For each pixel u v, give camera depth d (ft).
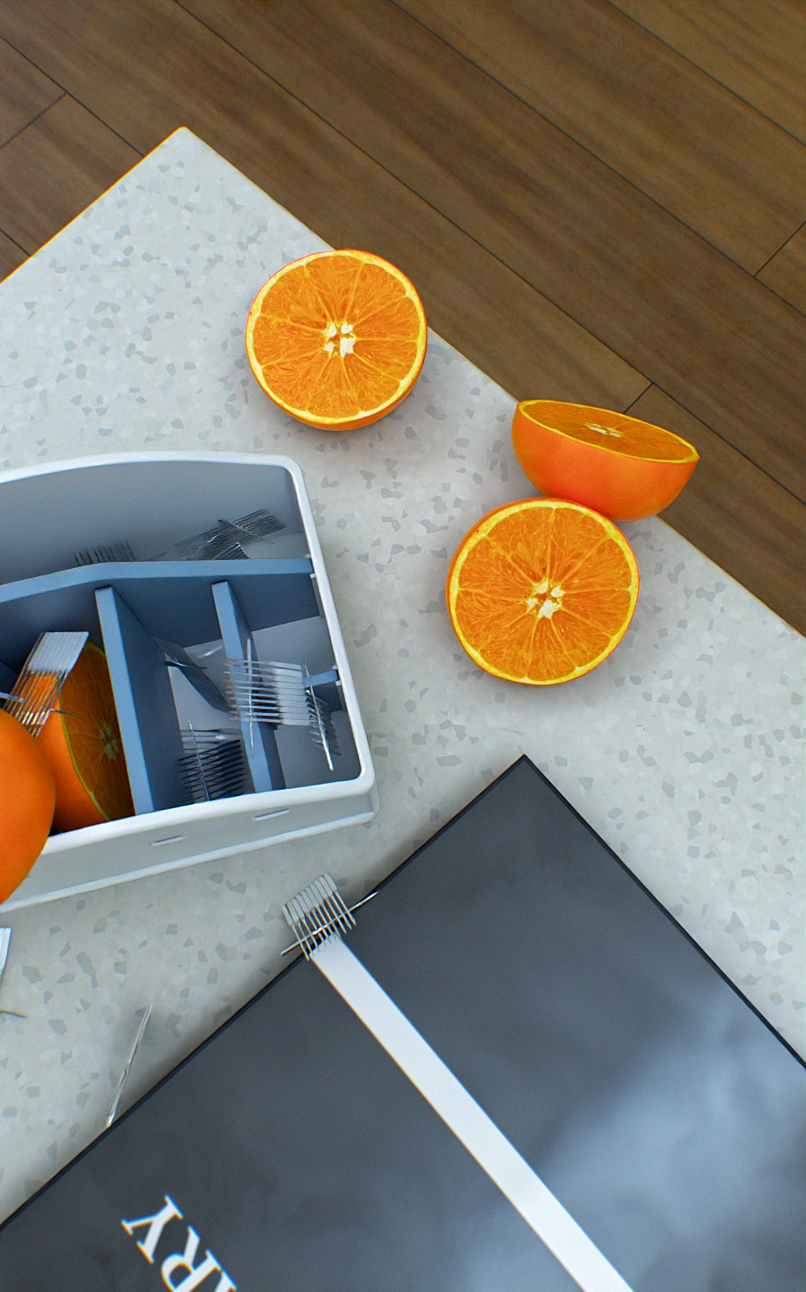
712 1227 1.277
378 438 1.610
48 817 1.121
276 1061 1.322
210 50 4.749
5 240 4.506
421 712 1.506
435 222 4.534
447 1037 1.330
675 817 1.471
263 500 1.433
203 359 1.642
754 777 1.485
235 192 1.716
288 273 1.552
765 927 1.435
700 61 4.743
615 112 4.675
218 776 1.417
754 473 4.253
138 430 1.612
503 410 1.622
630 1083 1.317
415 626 1.537
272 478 1.378
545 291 4.454
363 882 1.448
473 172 4.597
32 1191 1.351
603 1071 1.320
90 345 1.647
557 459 1.412
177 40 4.762
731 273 4.478
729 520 4.204
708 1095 1.314
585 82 4.714
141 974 1.417
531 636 1.451
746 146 4.634
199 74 4.717
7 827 1.068
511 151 4.623
